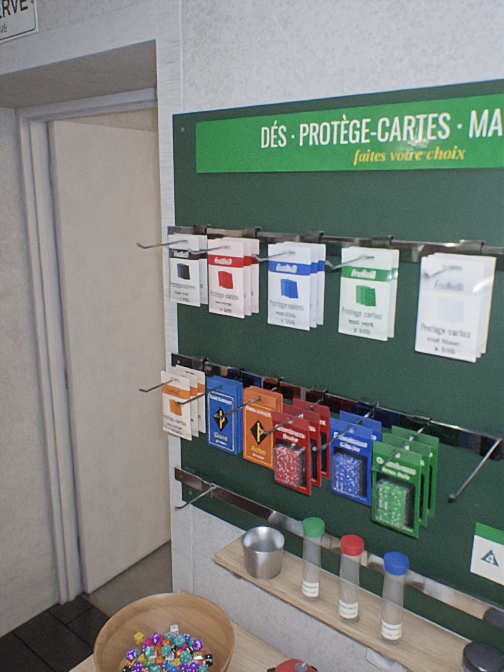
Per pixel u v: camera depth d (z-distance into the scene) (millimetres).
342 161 870
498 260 731
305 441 888
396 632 874
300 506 1062
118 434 2603
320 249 868
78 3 1218
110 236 2395
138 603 1196
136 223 2498
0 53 1427
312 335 972
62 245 2219
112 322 2474
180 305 1167
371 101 829
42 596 2496
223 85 1014
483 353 794
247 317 1058
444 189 786
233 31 979
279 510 1067
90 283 2349
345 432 849
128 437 2656
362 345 914
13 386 2229
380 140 826
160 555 2898
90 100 1780
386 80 826
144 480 2788
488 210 755
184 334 1176
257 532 1078
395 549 946
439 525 887
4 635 2373
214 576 1286
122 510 2697
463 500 854
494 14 722
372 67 835
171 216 1149
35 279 2196
